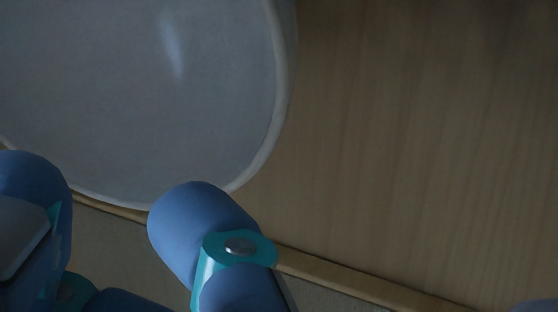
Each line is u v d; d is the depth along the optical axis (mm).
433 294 379
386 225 369
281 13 262
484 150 331
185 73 341
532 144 322
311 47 337
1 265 109
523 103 314
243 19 322
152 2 342
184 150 332
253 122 311
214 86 333
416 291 380
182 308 429
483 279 364
